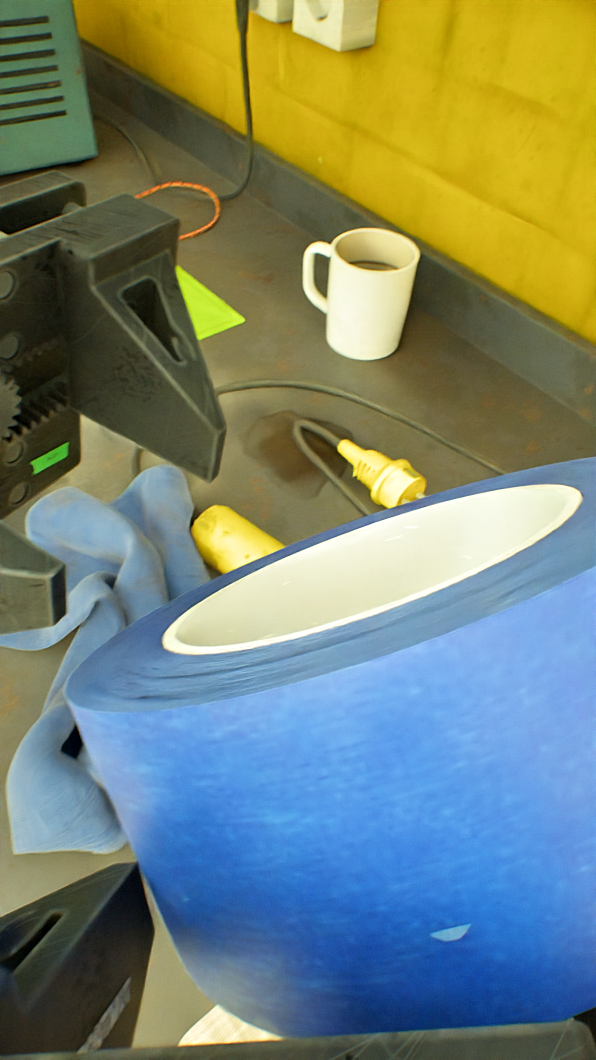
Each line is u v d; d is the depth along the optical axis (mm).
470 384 676
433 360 698
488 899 80
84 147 904
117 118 1041
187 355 164
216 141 906
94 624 451
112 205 164
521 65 575
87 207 161
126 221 161
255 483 577
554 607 77
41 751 376
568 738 78
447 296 716
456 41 611
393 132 711
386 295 633
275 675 83
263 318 729
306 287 701
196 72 920
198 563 481
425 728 77
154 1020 342
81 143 898
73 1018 85
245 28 722
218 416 162
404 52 657
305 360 687
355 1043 60
